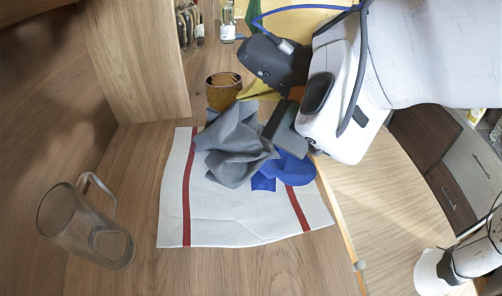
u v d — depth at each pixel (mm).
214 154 350
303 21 2111
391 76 87
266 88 237
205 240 267
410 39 67
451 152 703
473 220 496
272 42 168
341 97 105
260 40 171
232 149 348
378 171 613
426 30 56
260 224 291
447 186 724
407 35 68
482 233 164
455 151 673
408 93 89
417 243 398
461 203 603
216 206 312
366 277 357
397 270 353
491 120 598
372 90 104
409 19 63
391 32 75
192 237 268
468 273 164
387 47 80
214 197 325
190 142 423
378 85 98
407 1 62
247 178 334
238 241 268
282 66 167
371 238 437
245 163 360
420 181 569
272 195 331
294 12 2016
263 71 185
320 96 109
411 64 74
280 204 318
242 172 342
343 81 102
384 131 785
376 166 631
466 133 589
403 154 676
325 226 285
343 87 103
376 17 79
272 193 334
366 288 338
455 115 645
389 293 310
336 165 636
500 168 360
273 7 1953
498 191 365
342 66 100
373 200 528
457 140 656
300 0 1897
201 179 352
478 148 512
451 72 55
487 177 446
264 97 272
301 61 157
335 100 104
